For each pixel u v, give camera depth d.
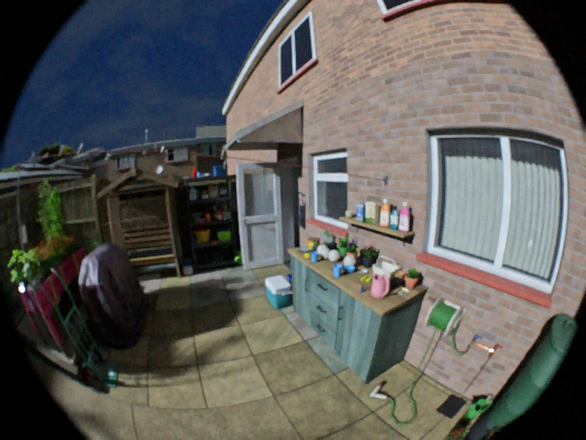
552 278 0.425
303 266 2.395
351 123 2.207
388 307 1.353
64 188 2.787
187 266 3.881
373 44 1.610
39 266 0.949
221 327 2.453
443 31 0.856
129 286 2.306
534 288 0.616
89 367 0.823
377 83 1.741
